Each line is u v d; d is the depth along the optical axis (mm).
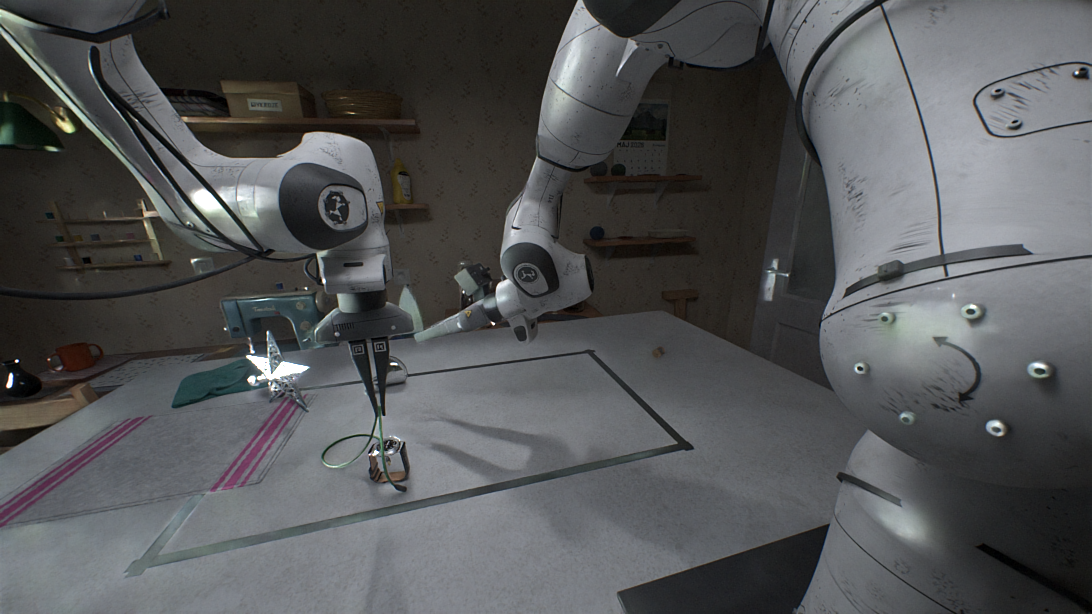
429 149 1647
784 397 822
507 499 559
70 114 1337
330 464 637
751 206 2019
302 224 348
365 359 519
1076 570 162
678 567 448
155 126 316
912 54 163
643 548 474
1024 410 107
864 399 147
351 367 1036
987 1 148
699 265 2129
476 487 584
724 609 358
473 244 1814
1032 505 178
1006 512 179
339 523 523
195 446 699
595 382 914
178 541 499
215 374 977
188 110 1291
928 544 189
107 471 635
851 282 152
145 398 890
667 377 930
